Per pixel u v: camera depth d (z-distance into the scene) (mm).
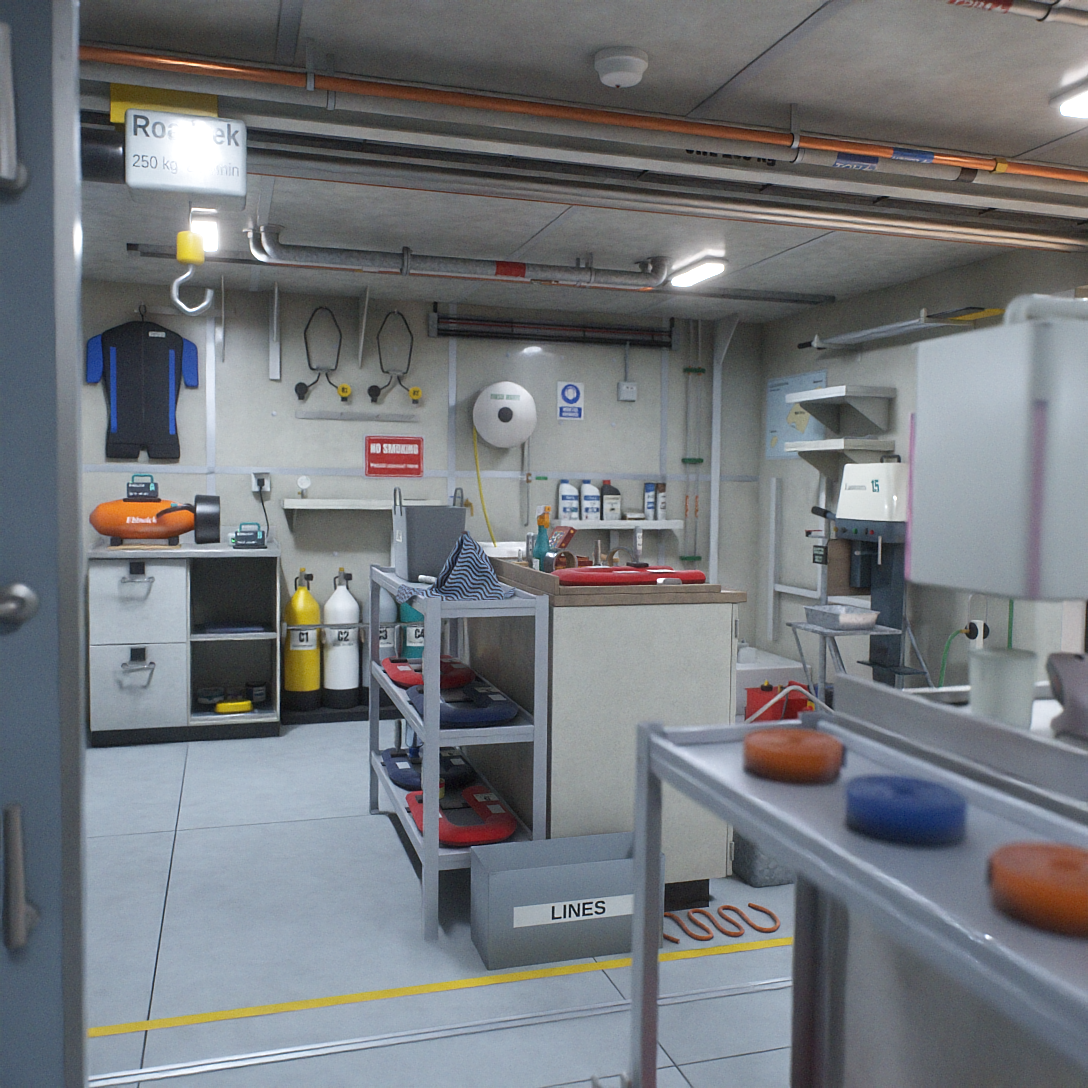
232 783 4016
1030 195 2980
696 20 2084
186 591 4573
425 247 4129
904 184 2857
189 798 3820
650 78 2384
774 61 2280
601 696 2768
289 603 5078
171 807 3713
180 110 2264
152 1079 2026
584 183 3053
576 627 2737
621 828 2806
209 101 2280
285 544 5227
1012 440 1144
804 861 911
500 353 5500
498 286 4926
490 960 2499
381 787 3989
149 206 3562
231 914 2805
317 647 5107
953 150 2856
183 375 5004
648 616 2796
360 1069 2074
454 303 5385
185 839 3385
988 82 2382
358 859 3226
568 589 2721
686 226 3740
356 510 5322
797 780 1117
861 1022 1296
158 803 3756
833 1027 1356
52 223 1227
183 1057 2108
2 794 1244
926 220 3397
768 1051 2159
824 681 4521
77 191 1250
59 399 1238
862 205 3432
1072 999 622
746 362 5924
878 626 4299
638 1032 1270
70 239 1232
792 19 2074
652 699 2812
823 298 5039
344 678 5120
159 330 4947
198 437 5079
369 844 3361
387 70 2358
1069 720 1226
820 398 4871
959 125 2666
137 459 5003
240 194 2289
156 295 4989
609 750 2783
